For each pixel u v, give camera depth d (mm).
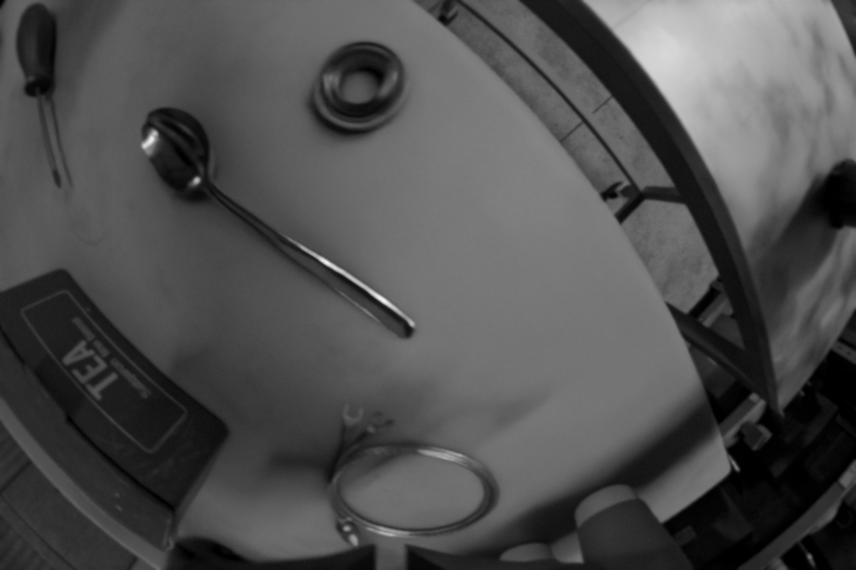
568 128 861
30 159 77
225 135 89
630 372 126
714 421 147
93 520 156
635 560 101
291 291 110
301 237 103
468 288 111
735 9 89
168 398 117
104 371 95
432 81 86
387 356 120
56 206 91
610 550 115
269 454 143
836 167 117
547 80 654
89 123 79
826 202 129
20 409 66
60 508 140
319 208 100
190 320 115
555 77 637
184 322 115
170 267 106
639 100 137
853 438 407
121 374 103
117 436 82
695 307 1085
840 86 89
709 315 965
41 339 72
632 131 854
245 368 123
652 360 124
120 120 81
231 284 109
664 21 101
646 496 168
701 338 346
